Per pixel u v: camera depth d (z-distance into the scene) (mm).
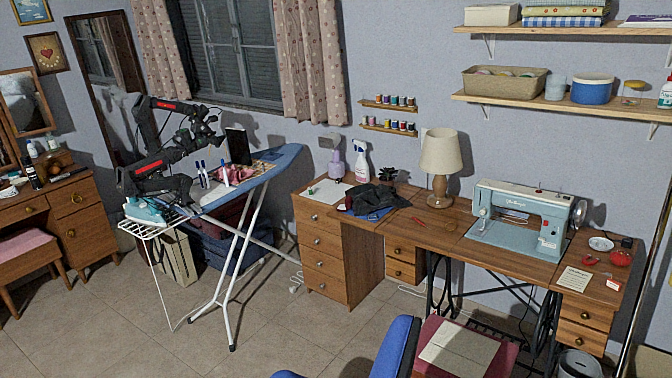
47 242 2807
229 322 2609
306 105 2552
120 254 3376
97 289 3006
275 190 3220
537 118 1876
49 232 3021
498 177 2095
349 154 2626
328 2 2149
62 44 3004
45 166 2905
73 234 2880
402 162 2409
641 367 1924
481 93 1802
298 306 2683
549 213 1649
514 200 1715
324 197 2375
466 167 2179
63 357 2471
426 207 2109
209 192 2227
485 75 1749
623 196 1791
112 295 2933
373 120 2377
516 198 1708
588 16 1481
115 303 2856
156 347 2479
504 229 1881
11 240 2798
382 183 2241
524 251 1732
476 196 1812
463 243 1820
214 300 2543
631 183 1754
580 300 1521
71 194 2831
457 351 1724
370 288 2730
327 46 2235
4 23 2730
